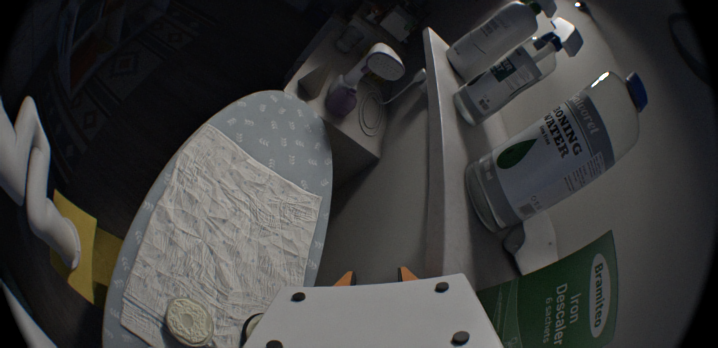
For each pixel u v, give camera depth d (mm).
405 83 1142
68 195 645
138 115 1189
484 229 232
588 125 144
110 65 1067
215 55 1770
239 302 416
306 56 1832
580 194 290
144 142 1174
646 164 161
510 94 283
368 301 109
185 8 1726
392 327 88
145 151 1162
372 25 1264
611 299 70
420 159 731
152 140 1216
